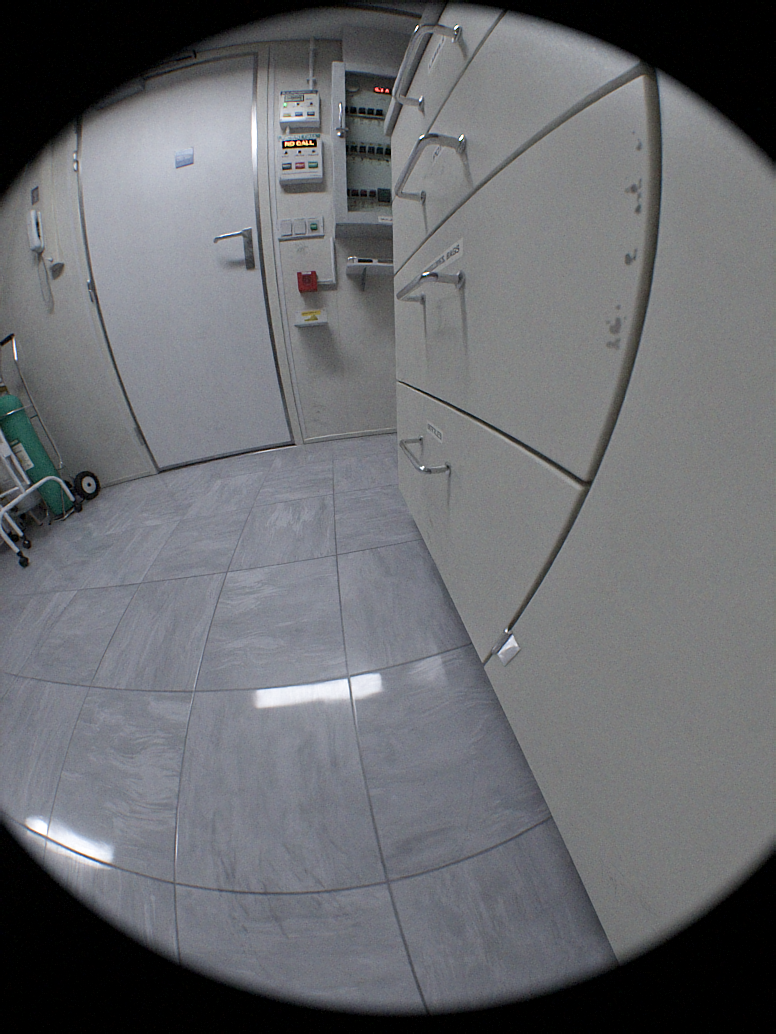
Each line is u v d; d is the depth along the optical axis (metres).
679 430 0.063
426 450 0.374
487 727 0.289
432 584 0.525
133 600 0.438
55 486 0.672
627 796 0.070
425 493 0.417
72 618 0.351
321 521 0.714
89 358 0.635
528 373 0.140
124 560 0.545
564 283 0.091
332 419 1.240
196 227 0.533
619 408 0.093
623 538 0.096
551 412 0.130
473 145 0.090
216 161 0.379
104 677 0.273
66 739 0.152
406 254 0.279
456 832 0.176
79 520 0.717
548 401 0.130
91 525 0.687
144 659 0.329
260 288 0.784
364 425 1.306
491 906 0.092
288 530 0.680
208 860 0.110
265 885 0.104
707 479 0.056
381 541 0.641
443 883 0.123
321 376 1.097
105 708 0.229
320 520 0.718
